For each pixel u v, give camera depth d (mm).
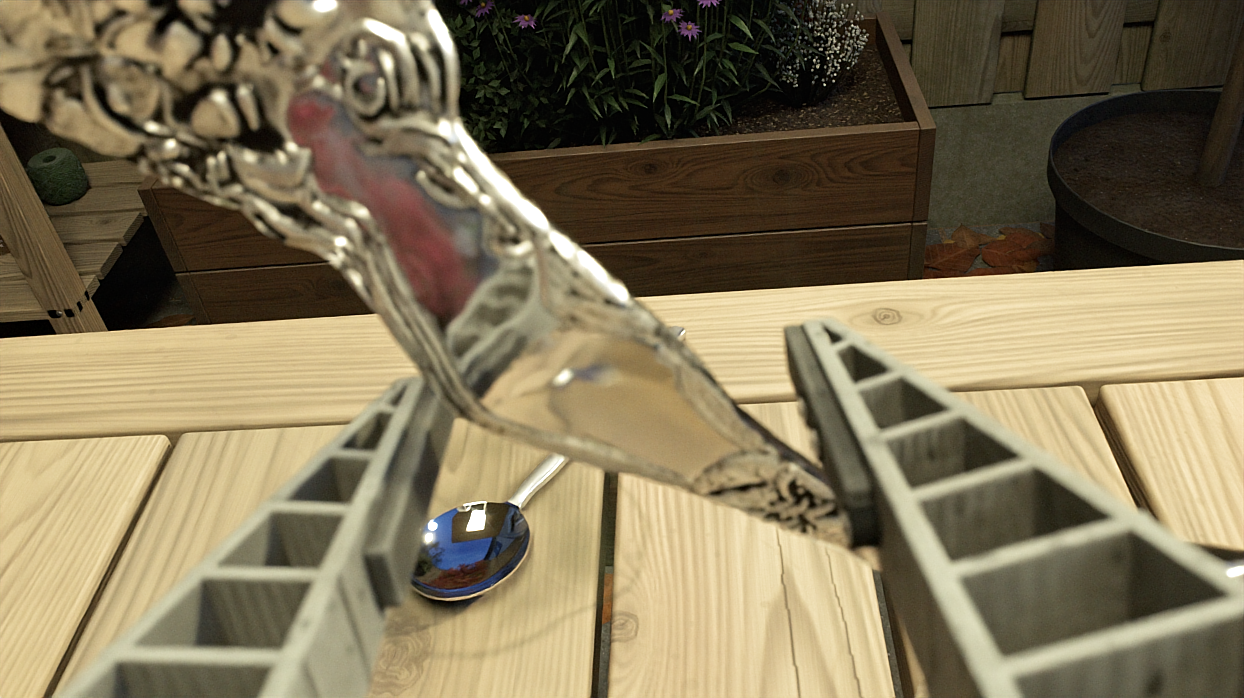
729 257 1371
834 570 376
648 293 1413
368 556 80
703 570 383
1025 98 1660
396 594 82
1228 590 58
